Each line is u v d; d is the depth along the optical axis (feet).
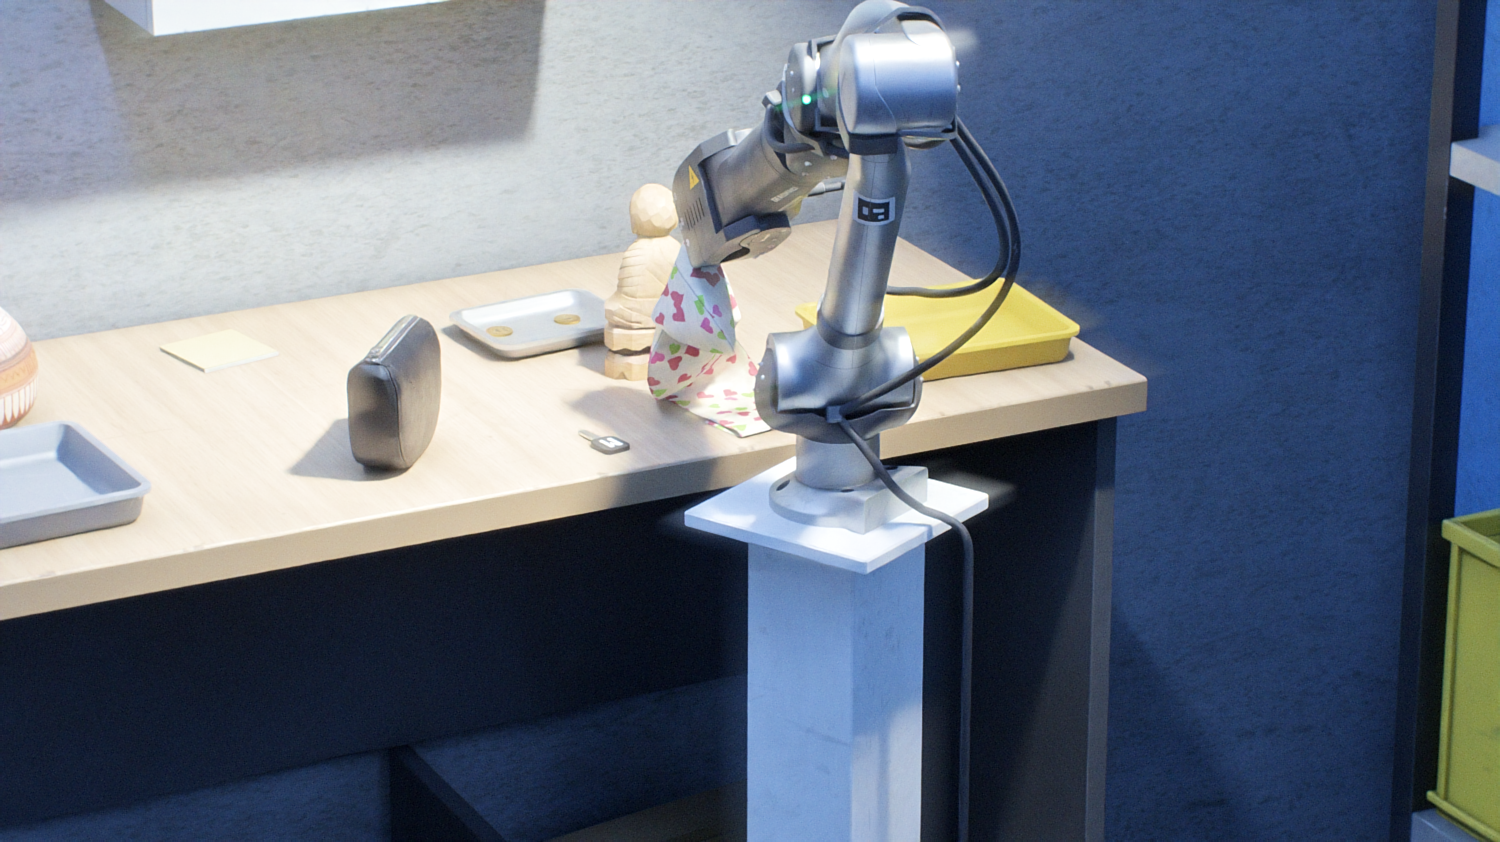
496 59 12.634
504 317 12.357
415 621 12.900
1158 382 14.097
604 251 12.994
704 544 13.291
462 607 12.960
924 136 9.757
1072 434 12.180
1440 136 11.789
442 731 13.058
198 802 12.920
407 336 11.254
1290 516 14.517
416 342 11.270
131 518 10.880
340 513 10.970
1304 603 14.658
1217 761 14.690
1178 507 14.289
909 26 9.732
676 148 13.002
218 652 12.626
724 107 13.036
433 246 12.722
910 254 12.990
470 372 11.983
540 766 13.440
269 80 12.323
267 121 12.358
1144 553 14.281
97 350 12.152
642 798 13.652
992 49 13.415
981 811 13.026
